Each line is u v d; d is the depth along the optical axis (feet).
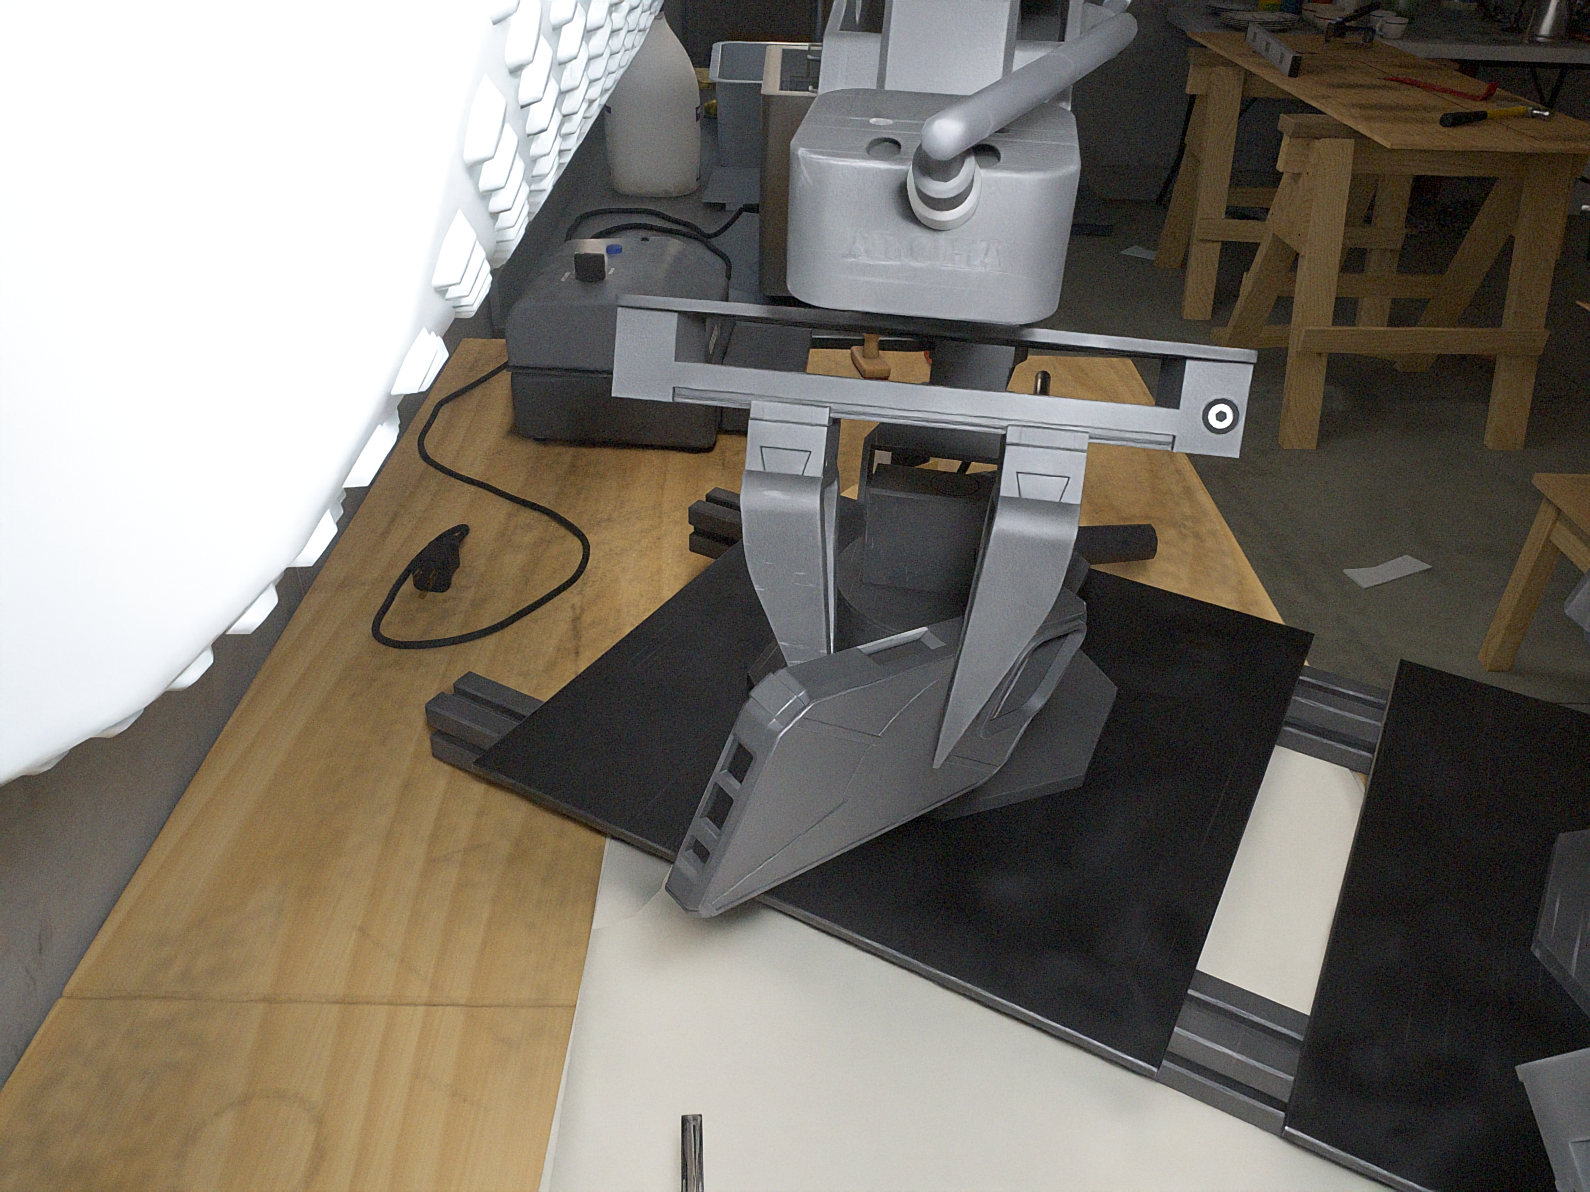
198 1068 1.937
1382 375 11.860
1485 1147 1.618
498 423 3.915
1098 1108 1.819
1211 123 12.476
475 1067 1.955
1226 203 12.673
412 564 3.054
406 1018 2.028
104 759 2.195
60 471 0.429
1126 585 2.754
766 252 5.134
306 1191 1.775
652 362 0.974
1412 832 2.115
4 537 0.444
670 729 2.281
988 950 1.868
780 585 0.988
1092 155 16.537
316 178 0.374
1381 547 9.075
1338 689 2.492
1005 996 1.797
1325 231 9.955
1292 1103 1.664
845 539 2.883
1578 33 14.143
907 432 2.109
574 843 2.375
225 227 0.382
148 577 0.453
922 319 0.886
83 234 0.383
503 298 4.979
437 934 2.177
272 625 2.911
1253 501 9.613
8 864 1.926
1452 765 2.268
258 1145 1.832
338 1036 1.995
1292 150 9.883
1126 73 15.967
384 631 2.943
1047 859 2.032
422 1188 1.784
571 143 0.750
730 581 2.714
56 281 0.391
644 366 0.976
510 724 2.308
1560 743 2.332
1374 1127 1.637
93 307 0.396
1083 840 2.072
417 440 3.796
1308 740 2.490
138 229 0.382
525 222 0.647
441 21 0.354
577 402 3.692
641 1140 1.750
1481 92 10.745
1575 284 14.390
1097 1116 1.808
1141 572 3.283
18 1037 1.964
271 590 0.503
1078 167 0.632
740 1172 1.715
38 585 0.455
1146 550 3.192
